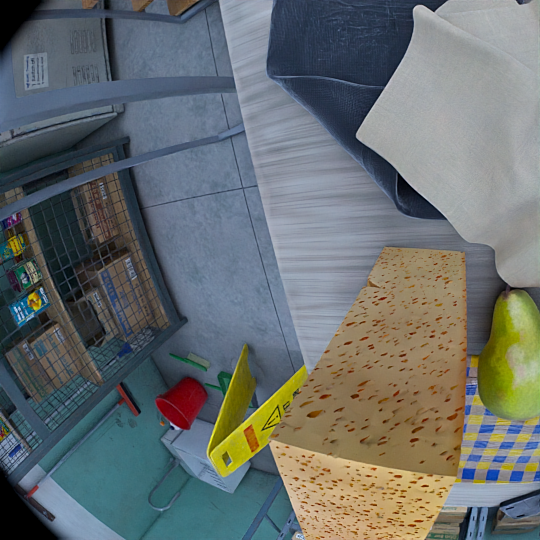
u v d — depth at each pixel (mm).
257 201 1238
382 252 248
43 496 1077
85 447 1488
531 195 170
